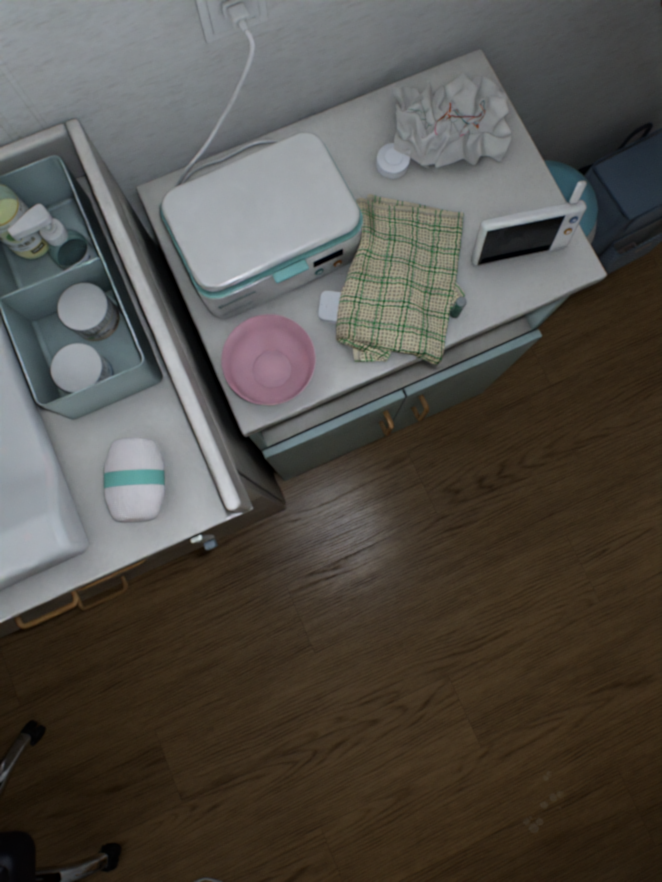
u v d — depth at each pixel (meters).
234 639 1.563
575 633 1.568
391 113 0.923
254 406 0.847
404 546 1.603
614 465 1.641
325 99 0.933
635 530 1.613
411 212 0.885
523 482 1.633
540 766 1.515
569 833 1.490
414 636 1.566
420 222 0.883
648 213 1.401
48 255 0.793
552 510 1.620
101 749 1.518
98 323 0.730
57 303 0.762
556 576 1.592
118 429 0.759
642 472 1.638
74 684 1.543
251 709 1.535
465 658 1.557
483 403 1.668
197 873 1.472
